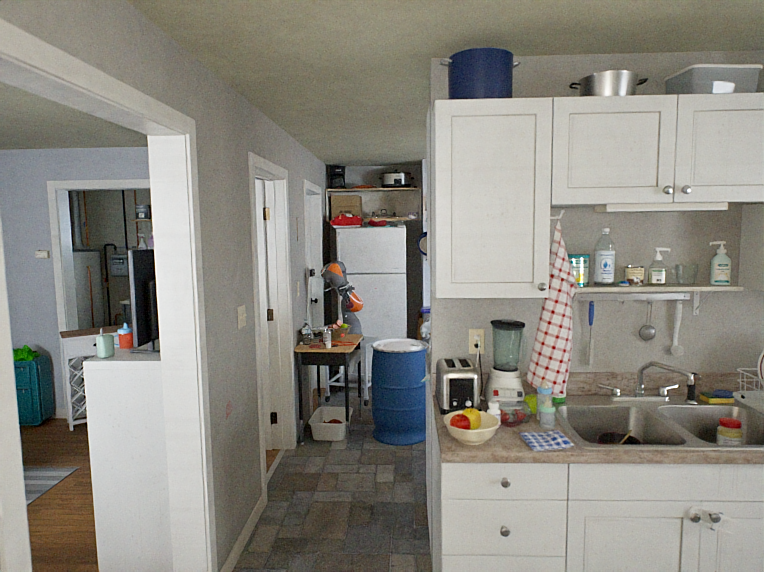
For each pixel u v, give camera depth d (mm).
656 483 1772
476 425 1867
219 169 2452
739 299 2286
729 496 1767
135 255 2260
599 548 1804
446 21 1837
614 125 1923
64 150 4448
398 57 2214
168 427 2197
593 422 2184
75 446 4067
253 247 2954
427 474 2994
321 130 3800
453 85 2020
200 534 2243
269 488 3361
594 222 2275
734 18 1844
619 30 1943
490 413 1956
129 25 1657
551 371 2071
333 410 4452
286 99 2894
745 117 1903
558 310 2049
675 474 1766
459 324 2346
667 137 1920
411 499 3201
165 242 2114
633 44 2094
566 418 2186
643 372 2329
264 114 3252
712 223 2257
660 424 2008
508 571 1826
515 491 1794
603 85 1970
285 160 3816
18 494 1145
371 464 3687
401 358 3936
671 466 1764
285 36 1958
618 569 1810
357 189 5652
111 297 6783
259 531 2881
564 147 1938
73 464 3749
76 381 4727
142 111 1703
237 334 2692
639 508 1783
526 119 1935
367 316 5309
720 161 1922
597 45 2100
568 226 2281
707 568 1797
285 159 3816
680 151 1923
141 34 1733
